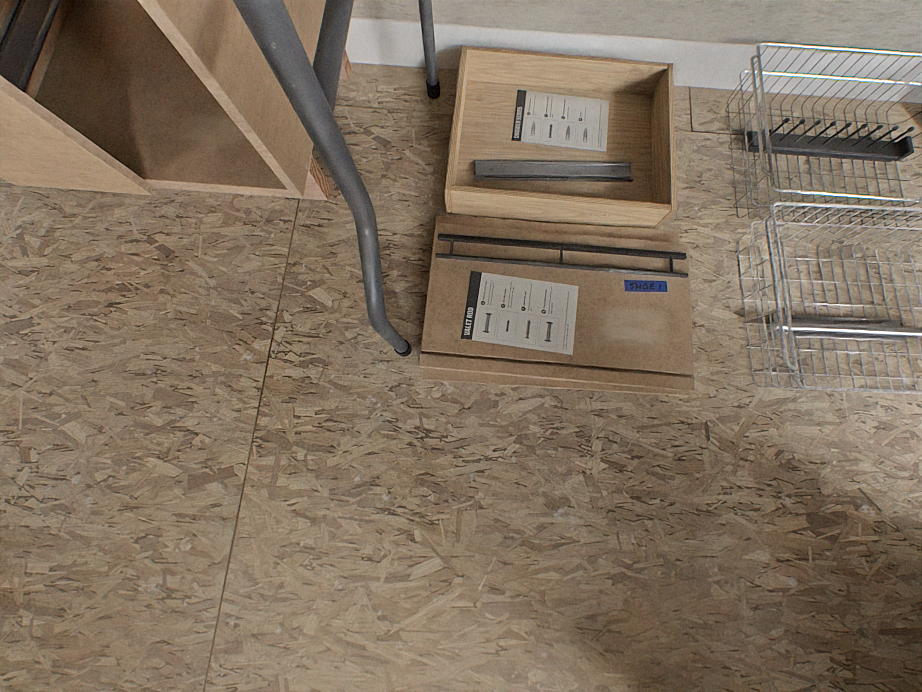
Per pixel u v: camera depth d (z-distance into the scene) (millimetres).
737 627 557
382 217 695
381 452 606
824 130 682
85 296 657
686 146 734
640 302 625
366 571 569
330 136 253
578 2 638
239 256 676
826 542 583
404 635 551
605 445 611
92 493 588
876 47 673
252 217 693
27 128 460
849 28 645
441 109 747
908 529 589
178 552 572
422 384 630
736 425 620
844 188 718
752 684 542
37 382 624
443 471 600
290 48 192
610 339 611
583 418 620
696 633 555
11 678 535
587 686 539
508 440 612
